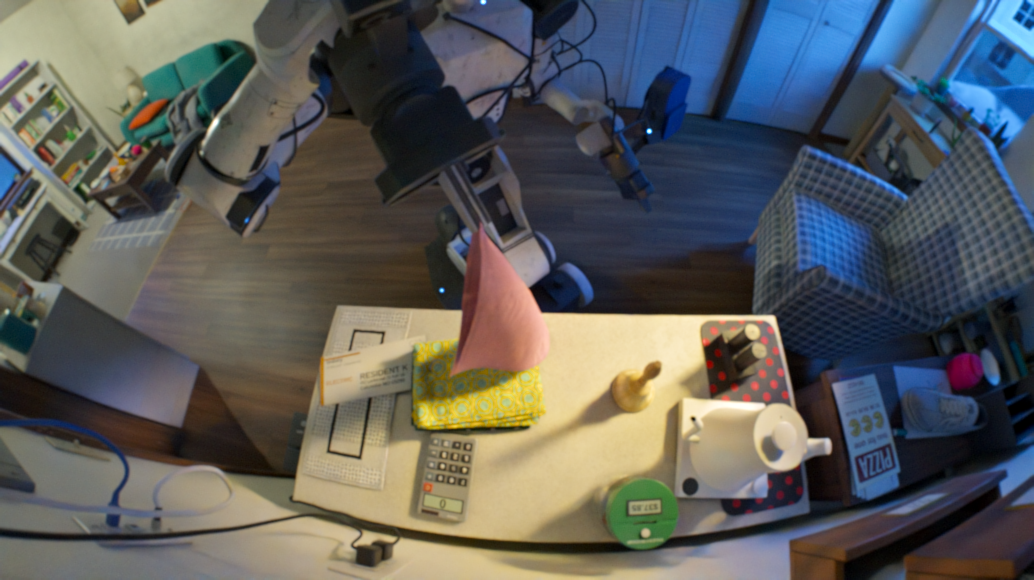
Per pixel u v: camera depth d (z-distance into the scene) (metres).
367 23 0.162
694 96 2.209
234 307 1.531
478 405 0.571
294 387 1.327
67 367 0.613
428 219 1.806
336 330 0.670
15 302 0.525
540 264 0.962
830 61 1.743
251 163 0.272
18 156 1.125
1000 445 0.347
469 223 0.297
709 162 2.059
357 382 0.612
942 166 0.838
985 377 0.491
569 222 1.783
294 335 1.457
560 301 1.330
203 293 1.577
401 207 1.858
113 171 1.717
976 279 0.628
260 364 1.373
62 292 0.611
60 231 1.704
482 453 0.558
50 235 1.673
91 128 1.910
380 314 0.690
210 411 1.232
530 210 1.827
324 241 1.747
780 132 2.310
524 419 0.570
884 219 1.137
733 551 0.411
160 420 1.050
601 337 0.667
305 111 0.378
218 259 1.706
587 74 2.142
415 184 0.268
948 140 1.275
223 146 0.241
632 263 1.653
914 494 0.415
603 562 0.435
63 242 1.852
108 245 1.838
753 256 1.677
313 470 0.523
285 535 0.351
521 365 0.552
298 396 1.307
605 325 0.680
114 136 2.361
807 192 1.249
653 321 0.683
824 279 0.858
